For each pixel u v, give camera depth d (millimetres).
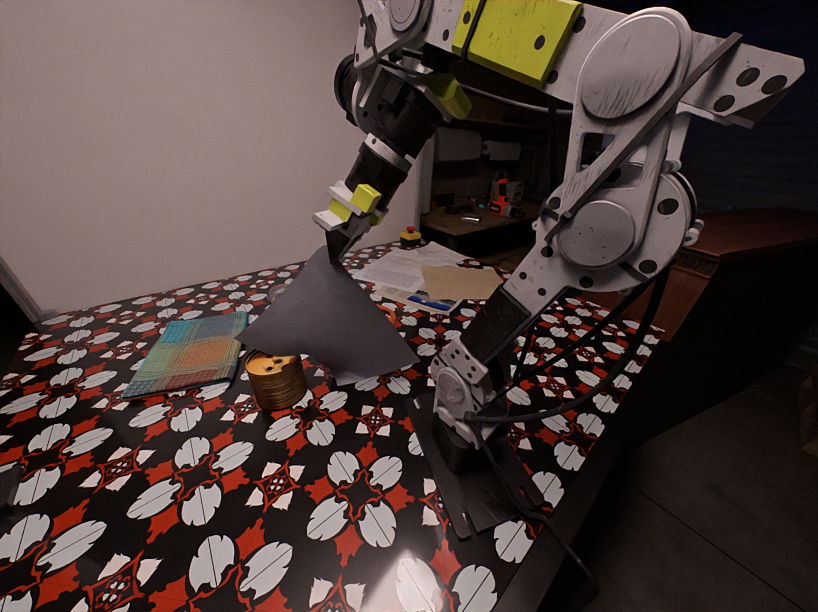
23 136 553
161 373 514
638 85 140
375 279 927
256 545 312
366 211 281
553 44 162
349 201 279
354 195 276
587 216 174
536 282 222
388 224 1230
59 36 535
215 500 349
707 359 1112
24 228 599
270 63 752
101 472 372
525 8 167
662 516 1110
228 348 578
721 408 1600
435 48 242
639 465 1288
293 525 330
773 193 1794
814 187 1671
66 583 280
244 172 812
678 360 983
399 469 391
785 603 906
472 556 311
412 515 343
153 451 400
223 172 781
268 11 708
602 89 150
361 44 265
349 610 272
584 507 361
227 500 350
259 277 908
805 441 1392
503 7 174
